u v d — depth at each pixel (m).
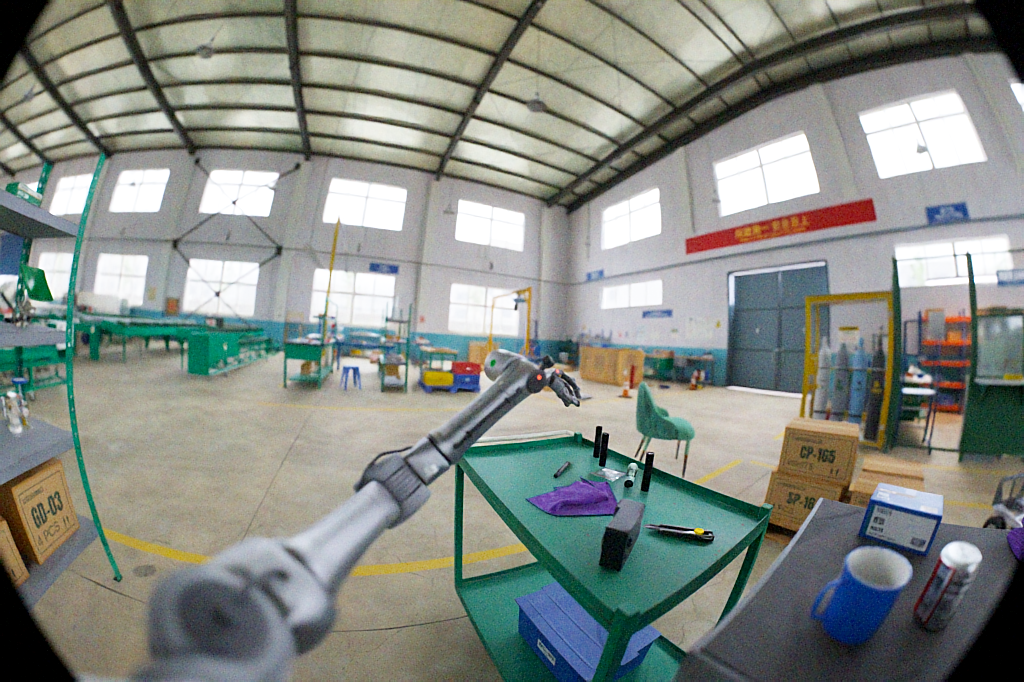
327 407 4.117
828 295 2.976
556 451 1.168
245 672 0.066
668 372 10.513
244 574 0.139
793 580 0.230
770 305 7.519
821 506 0.378
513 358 0.649
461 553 1.043
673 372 9.645
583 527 0.635
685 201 9.959
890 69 2.599
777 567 0.267
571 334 16.092
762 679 0.111
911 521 0.165
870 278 4.560
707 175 9.151
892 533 0.190
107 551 0.368
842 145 4.708
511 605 0.947
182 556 0.750
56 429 0.328
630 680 0.547
